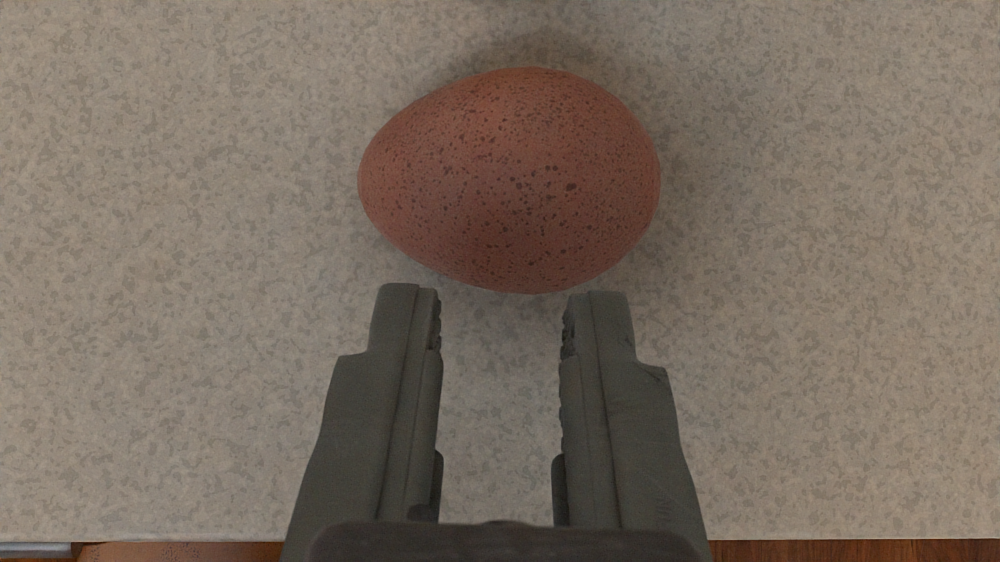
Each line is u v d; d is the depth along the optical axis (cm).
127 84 24.8
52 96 24.6
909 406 25.6
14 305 24.0
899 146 26.4
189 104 24.9
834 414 25.5
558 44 25.9
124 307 24.2
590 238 20.2
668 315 25.4
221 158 24.8
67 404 23.8
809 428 25.4
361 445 11.8
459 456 24.5
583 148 19.6
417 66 25.5
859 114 26.4
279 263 24.6
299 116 25.1
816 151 26.2
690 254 25.6
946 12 26.9
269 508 24.0
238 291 24.5
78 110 24.6
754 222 25.8
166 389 24.1
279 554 85.8
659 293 25.4
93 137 24.6
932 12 26.9
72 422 23.8
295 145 25.0
